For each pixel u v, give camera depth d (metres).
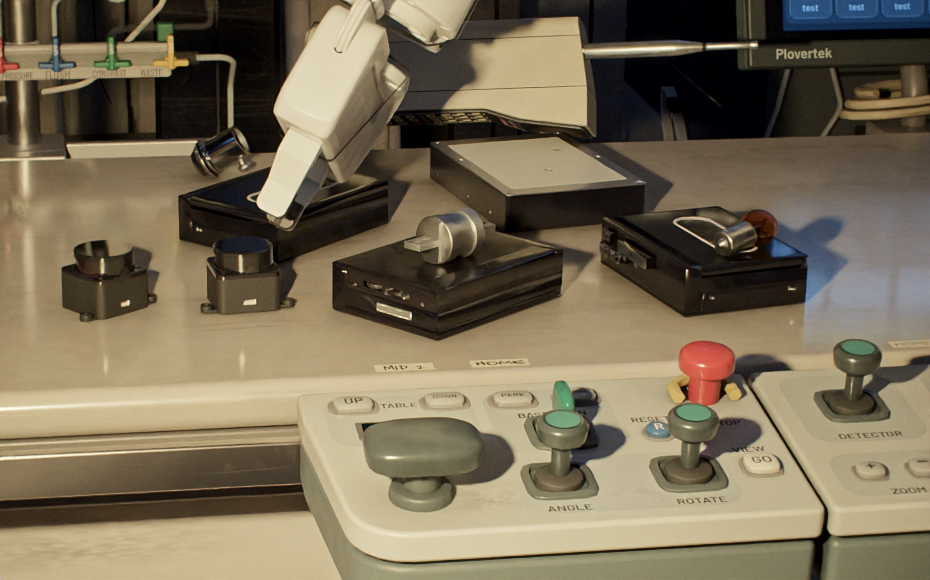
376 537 1.140
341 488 1.172
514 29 1.727
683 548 1.173
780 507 1.172
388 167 1.734
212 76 3.693
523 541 1.149
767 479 1.197
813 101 3.236
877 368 1.254
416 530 1.139
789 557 1.183
